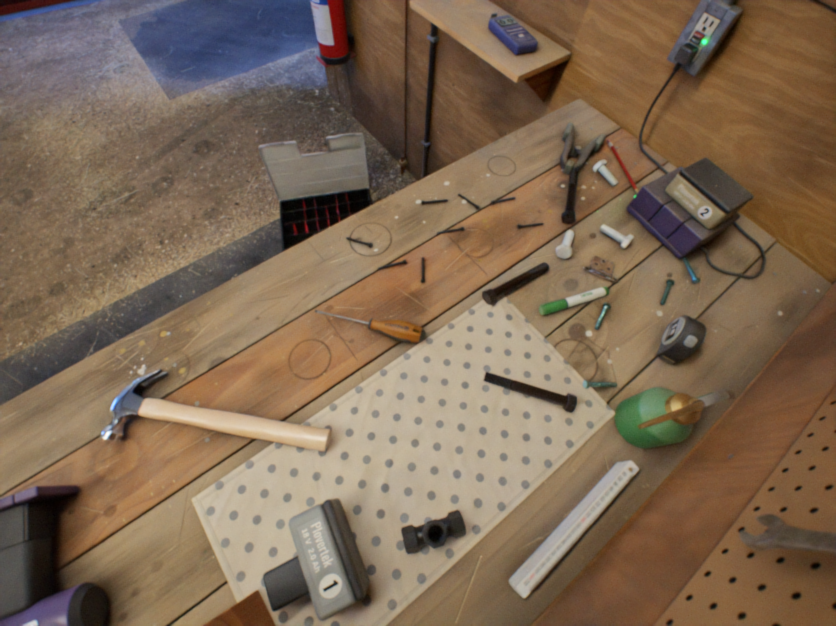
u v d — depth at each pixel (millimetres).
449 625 445
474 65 1231
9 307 1590
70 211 1843
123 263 1711
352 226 718
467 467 526
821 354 494
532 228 730
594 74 922
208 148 2074
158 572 458
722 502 384
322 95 2318
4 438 522
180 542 474
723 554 287
